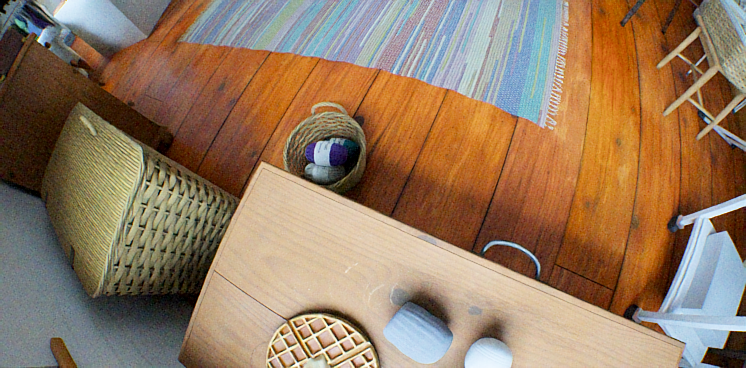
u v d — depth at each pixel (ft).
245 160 3.558
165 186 1.591
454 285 1.277
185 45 4.587
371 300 1.320
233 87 3.944
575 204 2.766
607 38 3.192
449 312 1.250
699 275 1.557
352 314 1.317
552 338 1.127
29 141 1.613
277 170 1.567
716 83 2.589
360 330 1.275
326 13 4.018
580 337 1.096
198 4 5.003
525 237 2.789
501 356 0.981
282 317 1.366
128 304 1.855
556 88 3.127
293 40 3.961
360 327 1.296
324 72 3.704
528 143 3.022
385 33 3.706
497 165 3.023
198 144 3.788
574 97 3.058
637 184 2.653
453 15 3.631
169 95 4.249
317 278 1.386
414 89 3.415
